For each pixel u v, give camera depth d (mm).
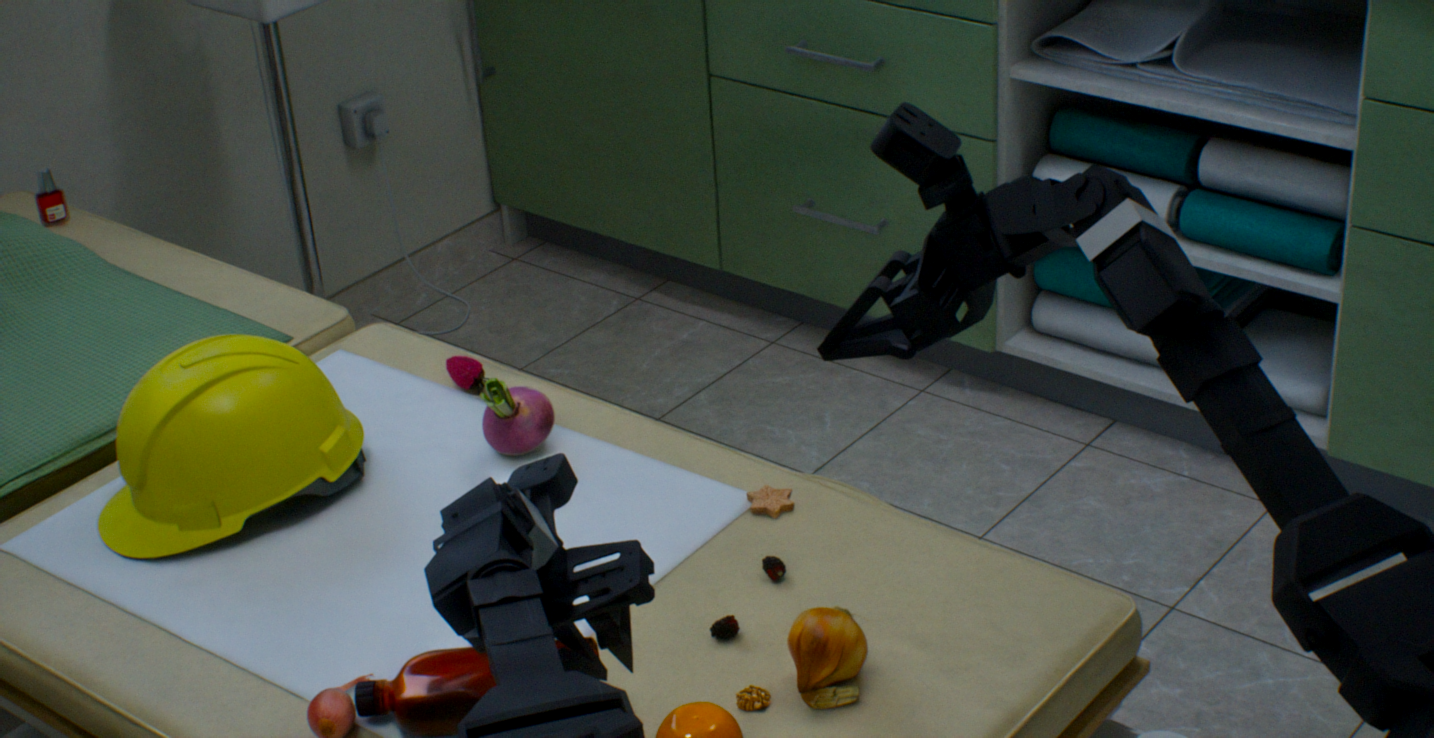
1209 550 3162
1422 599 1144
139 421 2062
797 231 3707
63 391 2355
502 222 4265
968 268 1310
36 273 2592
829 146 3572
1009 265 1300
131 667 1926
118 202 3505
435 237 4133
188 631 1967
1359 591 1144
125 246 2750
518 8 3926
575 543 2056
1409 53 2823
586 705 1215
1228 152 3205
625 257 4139
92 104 3411
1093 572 3131
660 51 3733
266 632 1958
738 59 3622
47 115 3349
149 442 2055
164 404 2055
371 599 1994
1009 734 1771
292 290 2613
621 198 3967
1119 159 3322
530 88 4001
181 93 3547
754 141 3681
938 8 3299
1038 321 3514
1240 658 2927
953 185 1293
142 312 2522
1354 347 3073
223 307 2571
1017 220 1280
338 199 3899
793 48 3478
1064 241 1284
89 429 2282
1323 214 3144
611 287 4075
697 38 3661
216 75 3595
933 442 3489
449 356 2422
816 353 3786
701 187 3814
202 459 2051
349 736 1816
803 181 3646
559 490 1550
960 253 1308
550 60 3931
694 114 3746
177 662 1928
